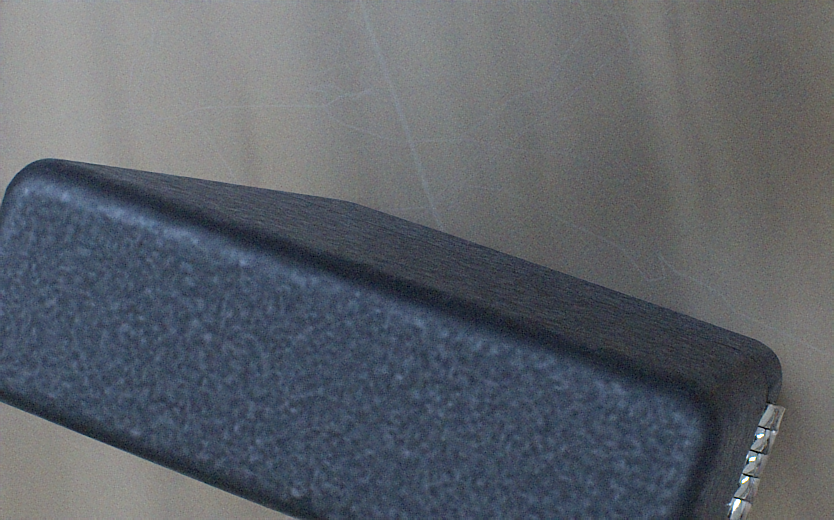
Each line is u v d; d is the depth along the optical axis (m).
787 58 0.138
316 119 0.147
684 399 0.083
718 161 0.139
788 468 0.137
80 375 0.090
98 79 0.152
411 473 0.086
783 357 0.138
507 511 0.085
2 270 0.091
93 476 0.152
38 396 0.091
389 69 0.146
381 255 0.097
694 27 0.140
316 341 0.087
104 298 0.090
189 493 0.150
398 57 0.146
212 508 0.149
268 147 0.148
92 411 0.090
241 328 0.088
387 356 0.086
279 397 0.087
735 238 0.139
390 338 0.086
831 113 0.137
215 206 0.093
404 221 0.139
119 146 0.151
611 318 0.106
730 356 0.108
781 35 0.138
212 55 0.150
